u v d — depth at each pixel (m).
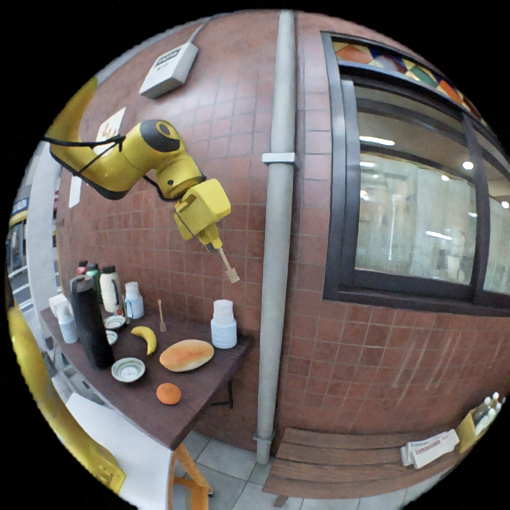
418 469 0.329
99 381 0.347
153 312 0.773
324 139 0.486
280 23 0.287
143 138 0.240
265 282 0.550
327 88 0.431
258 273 0.628
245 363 0.721
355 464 0.480
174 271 0.717
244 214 0.599
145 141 0.244
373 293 0.580
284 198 0.490
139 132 0.233
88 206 0.834
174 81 0.487
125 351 0.498
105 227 0.803
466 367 0.478
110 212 0.772
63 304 0.428
